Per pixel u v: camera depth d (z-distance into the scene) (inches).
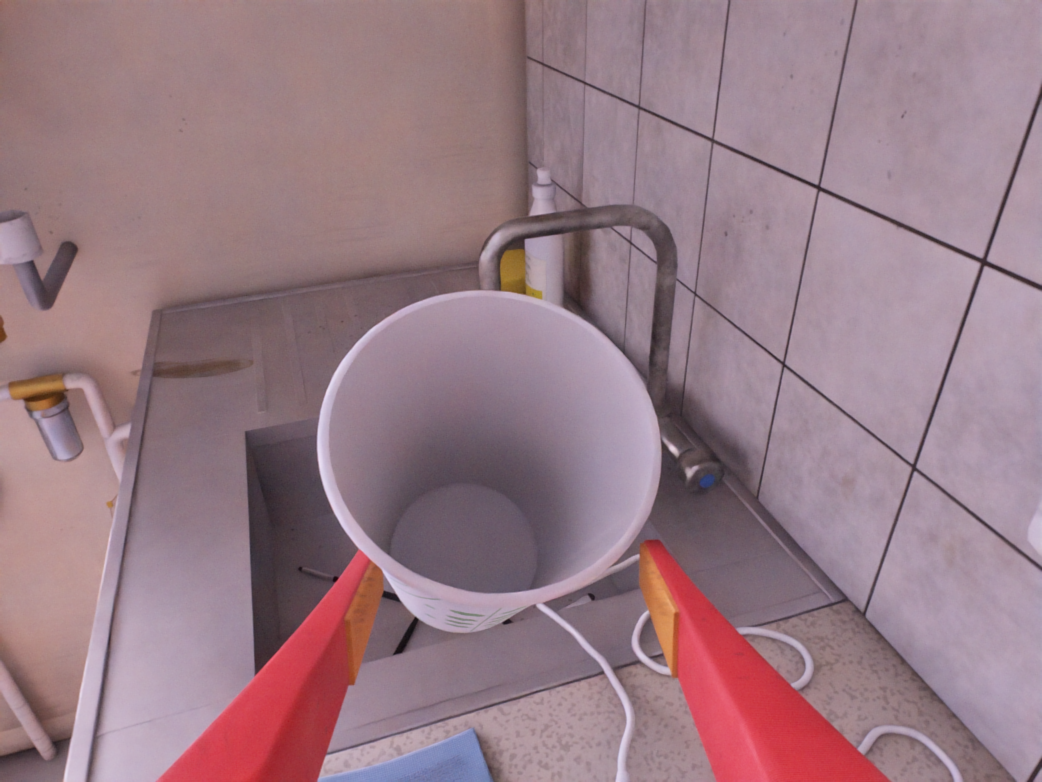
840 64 20.01
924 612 20.91
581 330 7.50
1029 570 17.40
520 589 10.32
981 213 16.82
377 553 6.19
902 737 20.12
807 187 22.19
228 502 29.26
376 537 9.09
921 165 18.13
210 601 25.03
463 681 22.15
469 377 8.64
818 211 21.93
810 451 24.48
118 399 46.76
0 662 52.74
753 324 26.21
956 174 17.25
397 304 43.76
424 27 41.14
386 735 20.64
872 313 20.63
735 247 26.37
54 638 54.61
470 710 21.21
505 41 42.81
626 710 20.56
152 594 25.36
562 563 8.89
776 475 26.64
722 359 28.64
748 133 24.41
